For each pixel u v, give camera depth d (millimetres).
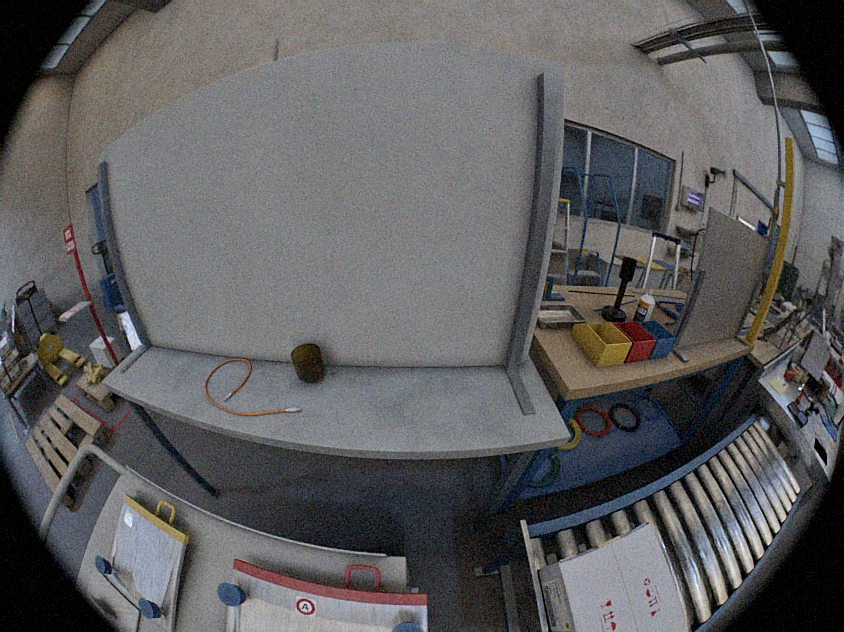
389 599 200
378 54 369
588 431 1148
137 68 1267
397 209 521
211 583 163
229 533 264
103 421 930
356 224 533
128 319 1418
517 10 1598
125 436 938
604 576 180
